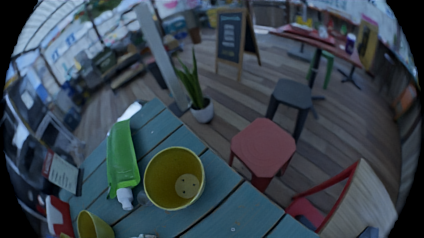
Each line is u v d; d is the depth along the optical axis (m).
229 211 0.184
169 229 0.174
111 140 0.288
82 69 2.411
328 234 0.122
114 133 0.300
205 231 0.167
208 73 1.897
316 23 0.743
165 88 1.858
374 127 0.697
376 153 0.540
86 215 0.142
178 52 2.915
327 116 1.015
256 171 0.485
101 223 0.141
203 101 1.182
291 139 0.533
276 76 1.560
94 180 0.261
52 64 2.851
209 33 3.657
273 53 2.010
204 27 4.631
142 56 3.440
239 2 3.012
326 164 0.754
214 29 3.979
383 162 0.427
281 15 2.563
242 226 0.163
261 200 0.185
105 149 0.332
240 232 0.156
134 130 0.356
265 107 1.265
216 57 1.709
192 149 0.278
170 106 1.559
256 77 1.613
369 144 0.641
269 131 0.586
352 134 0.798
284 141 0.536
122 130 0.311
